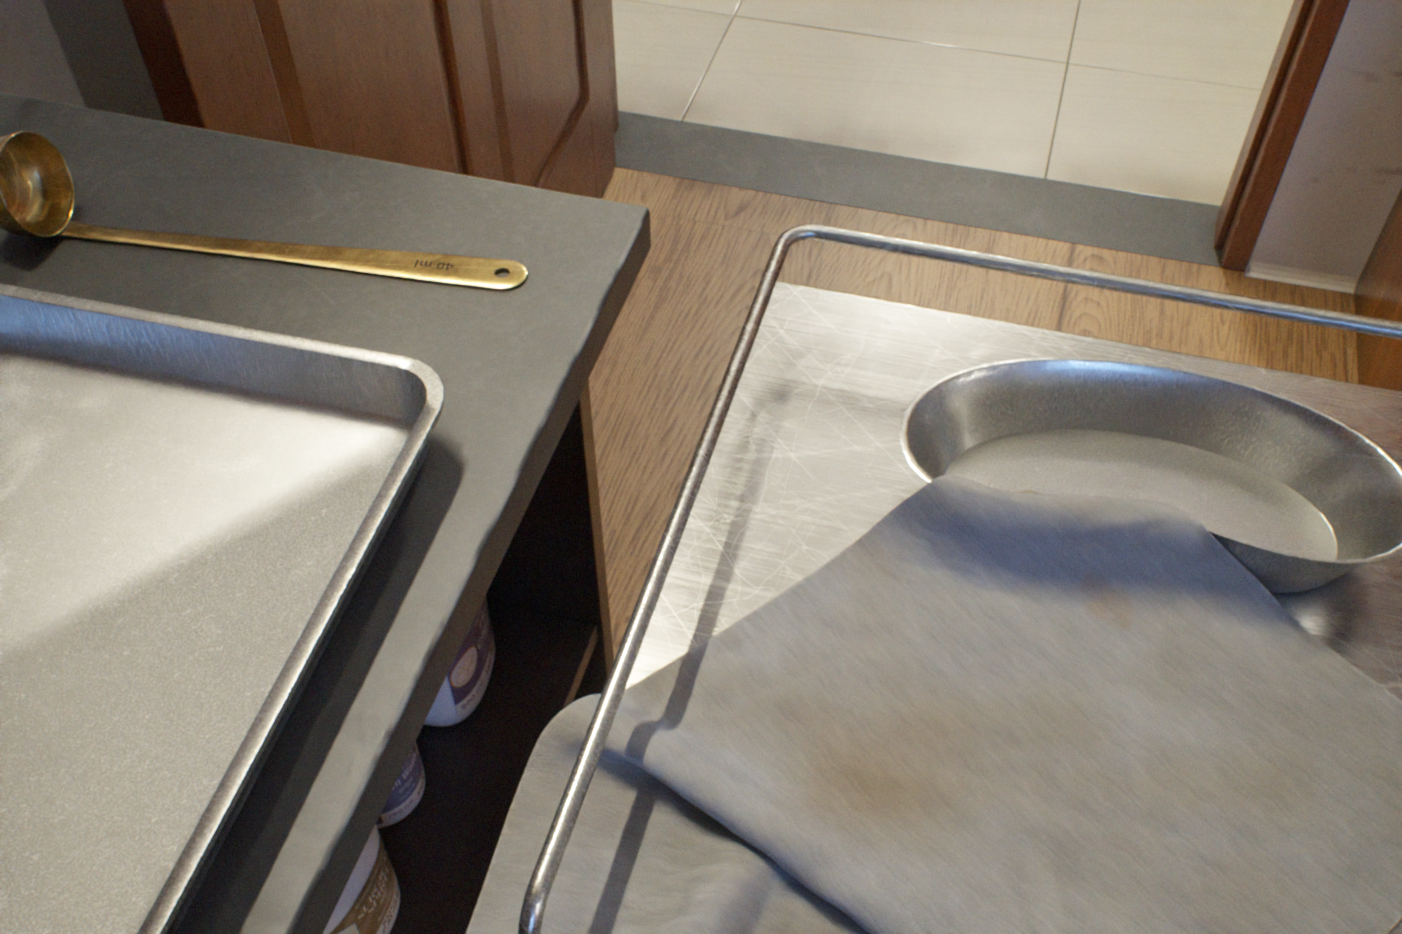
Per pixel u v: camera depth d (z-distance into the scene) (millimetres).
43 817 514
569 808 475
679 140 2247
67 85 1097
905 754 542
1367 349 1858
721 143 2241
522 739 981
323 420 650
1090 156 2216
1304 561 566
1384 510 594
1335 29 1733
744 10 2517
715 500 631
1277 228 1960
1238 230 1977
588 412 888
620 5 2528
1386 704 558
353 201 764
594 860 513
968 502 581
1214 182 2169
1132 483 635
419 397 630
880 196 2147
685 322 1955
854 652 574
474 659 962
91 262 729
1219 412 638
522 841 523
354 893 811
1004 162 2207
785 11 2514
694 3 2534
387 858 862
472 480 626
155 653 563
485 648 986
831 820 514
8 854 505
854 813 522
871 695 560
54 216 746
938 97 2329
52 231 736
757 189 2160
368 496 619
